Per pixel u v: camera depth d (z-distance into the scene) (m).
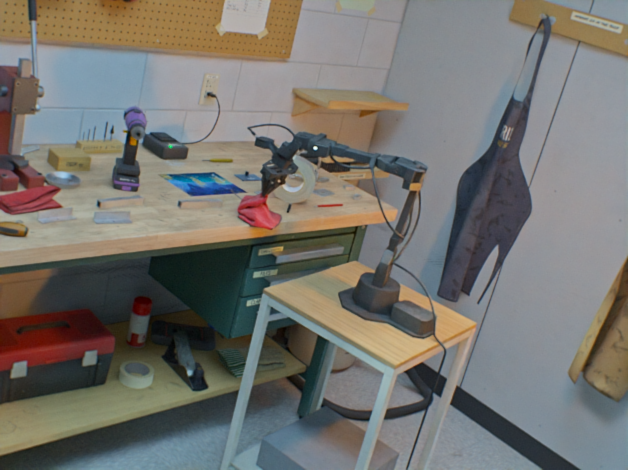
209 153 3.029
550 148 3.164
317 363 3.129
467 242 3.269
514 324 3.335
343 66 3.490
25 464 2.642
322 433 2.731
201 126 3.119
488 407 3.455
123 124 2.888
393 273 3.757
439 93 3.504
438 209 3.554
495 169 3.165
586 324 3.116
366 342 2.286
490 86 3.327
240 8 2.980
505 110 3.218
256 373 3.037
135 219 2.313
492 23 3.299
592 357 3.046
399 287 2.477
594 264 3.075
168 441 2.916
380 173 3.600
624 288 2.950
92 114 2.791
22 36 2.493
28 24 2.490
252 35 3.068
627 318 2.861
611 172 3.002
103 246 2.151
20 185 2.345
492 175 3.176
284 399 3.332
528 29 3.190
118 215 2.275
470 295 3.473
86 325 2.713
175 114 3.017
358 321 2.394
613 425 3.072
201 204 2.505
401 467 3.095
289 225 2.595
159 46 2.823
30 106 2.282
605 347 2.919
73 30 2.593
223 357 3.036
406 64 3.614
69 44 2.633
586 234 3.088
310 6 3.234
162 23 2.794
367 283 2.449
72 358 2.619
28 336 2.578
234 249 2.688
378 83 3.679
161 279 2.990
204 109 3.096
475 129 3.392
